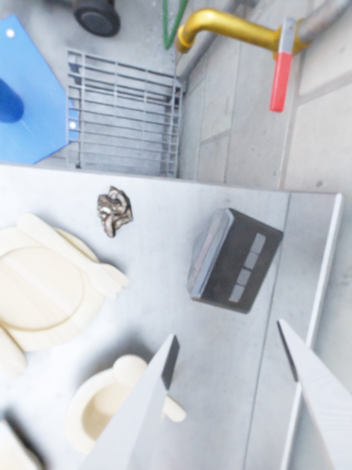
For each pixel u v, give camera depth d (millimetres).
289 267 299
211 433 348
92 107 953
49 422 270
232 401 347
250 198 287
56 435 276
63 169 224
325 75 304
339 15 259
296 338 113
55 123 946
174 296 284
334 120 291
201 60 732
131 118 794
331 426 73
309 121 328
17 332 229
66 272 237
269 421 326
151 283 272
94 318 248
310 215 270
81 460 292
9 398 251
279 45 318
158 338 289
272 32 309
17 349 227
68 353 260
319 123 312
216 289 220
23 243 214
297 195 289
